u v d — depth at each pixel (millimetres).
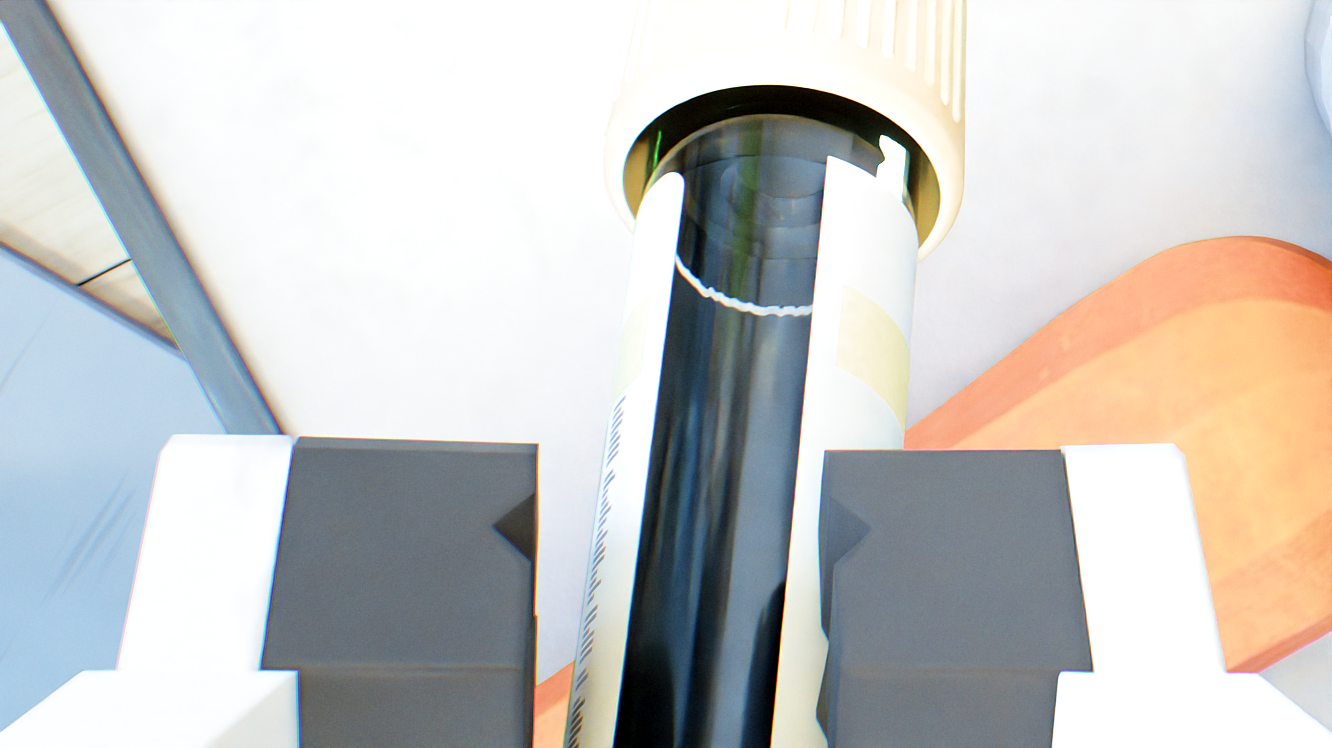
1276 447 373
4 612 1180
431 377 404
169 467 152
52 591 1181
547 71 403
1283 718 145
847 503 155
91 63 398
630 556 166
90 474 1179
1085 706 145
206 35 399
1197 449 372
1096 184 410
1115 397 376
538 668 408
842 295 175
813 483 168
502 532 152
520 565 149
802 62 181
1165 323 378
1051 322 390
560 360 406
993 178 409
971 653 147
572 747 161
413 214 403
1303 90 412
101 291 1187
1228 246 387
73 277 1186
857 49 182
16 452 1177
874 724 147
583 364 406
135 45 398
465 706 144
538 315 405
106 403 1178
